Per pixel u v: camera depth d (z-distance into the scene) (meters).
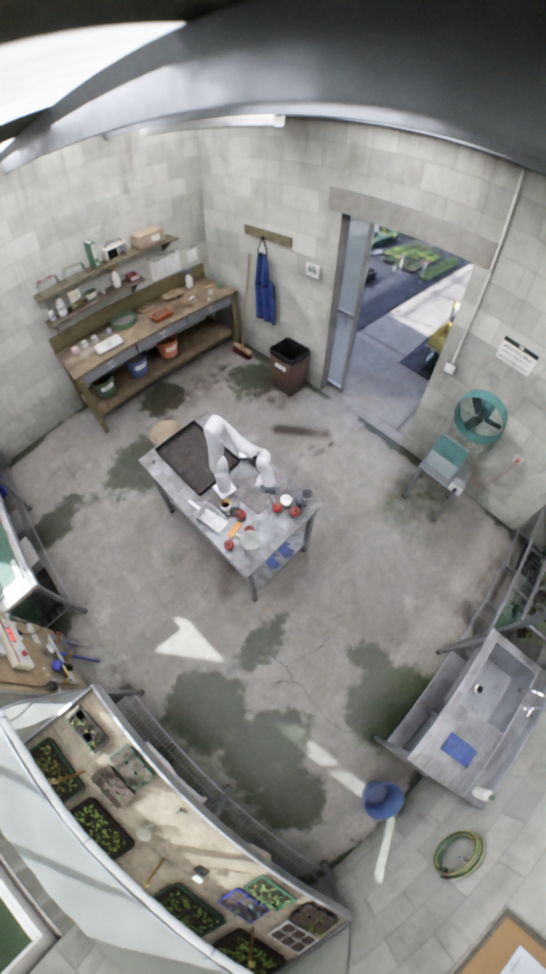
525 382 2.172
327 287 3.046
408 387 4.209
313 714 2.202
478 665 1.629
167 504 3.019
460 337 2.364
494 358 2.269
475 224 1.735
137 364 3.704
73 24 0.172
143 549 2.940
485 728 1.406
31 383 3.197
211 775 1.904
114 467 3.440
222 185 2.993
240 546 2.115
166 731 2.080
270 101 0.354
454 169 1.558
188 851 1.060
